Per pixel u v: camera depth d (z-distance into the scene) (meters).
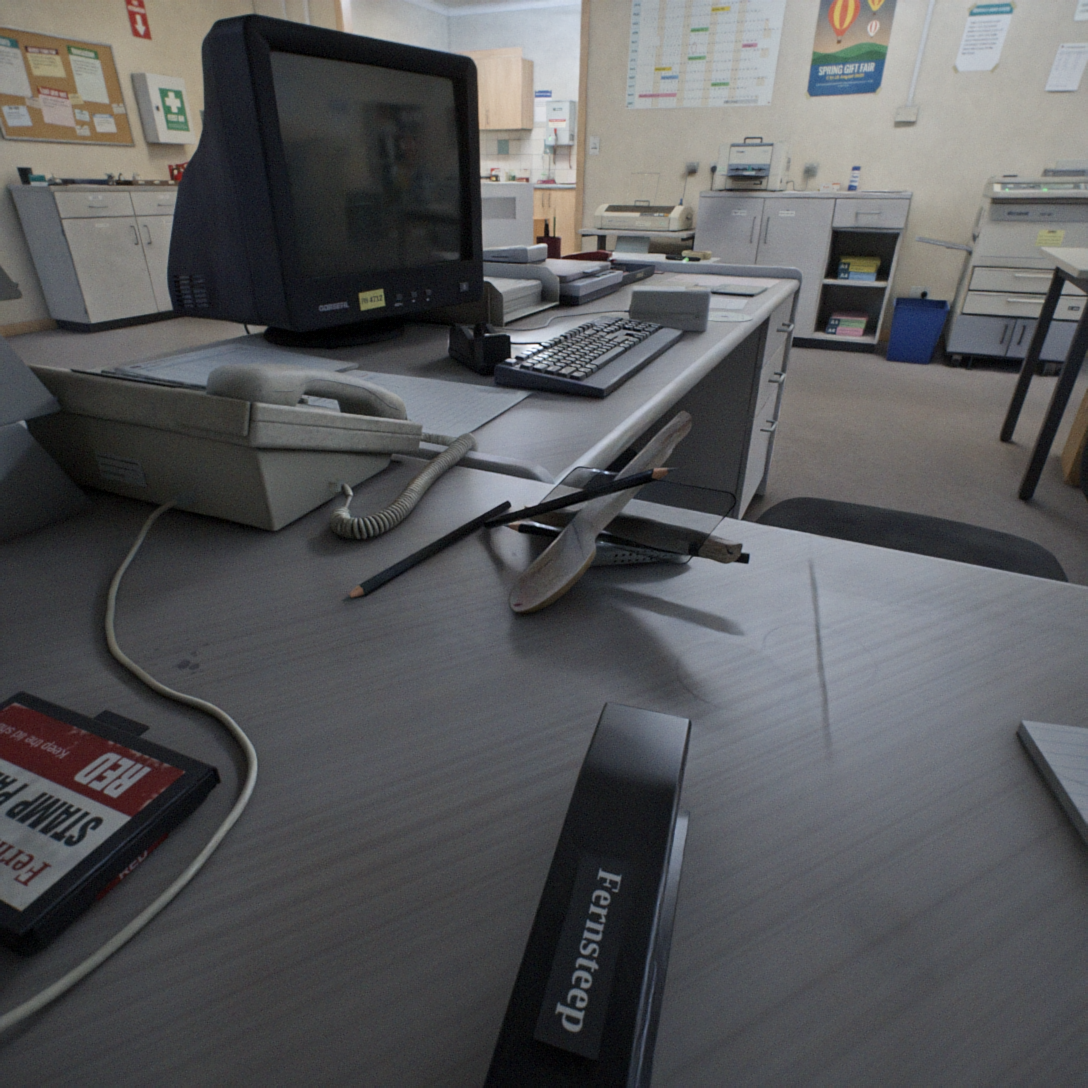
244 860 0.272
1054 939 0.248
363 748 0.325
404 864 0.271
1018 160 4.108
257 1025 0.220
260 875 0.266
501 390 0.967
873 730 0.339
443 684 0.366
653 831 0.217
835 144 4.447
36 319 4.771
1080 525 2.231
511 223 5.473
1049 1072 0.212
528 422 0.851
